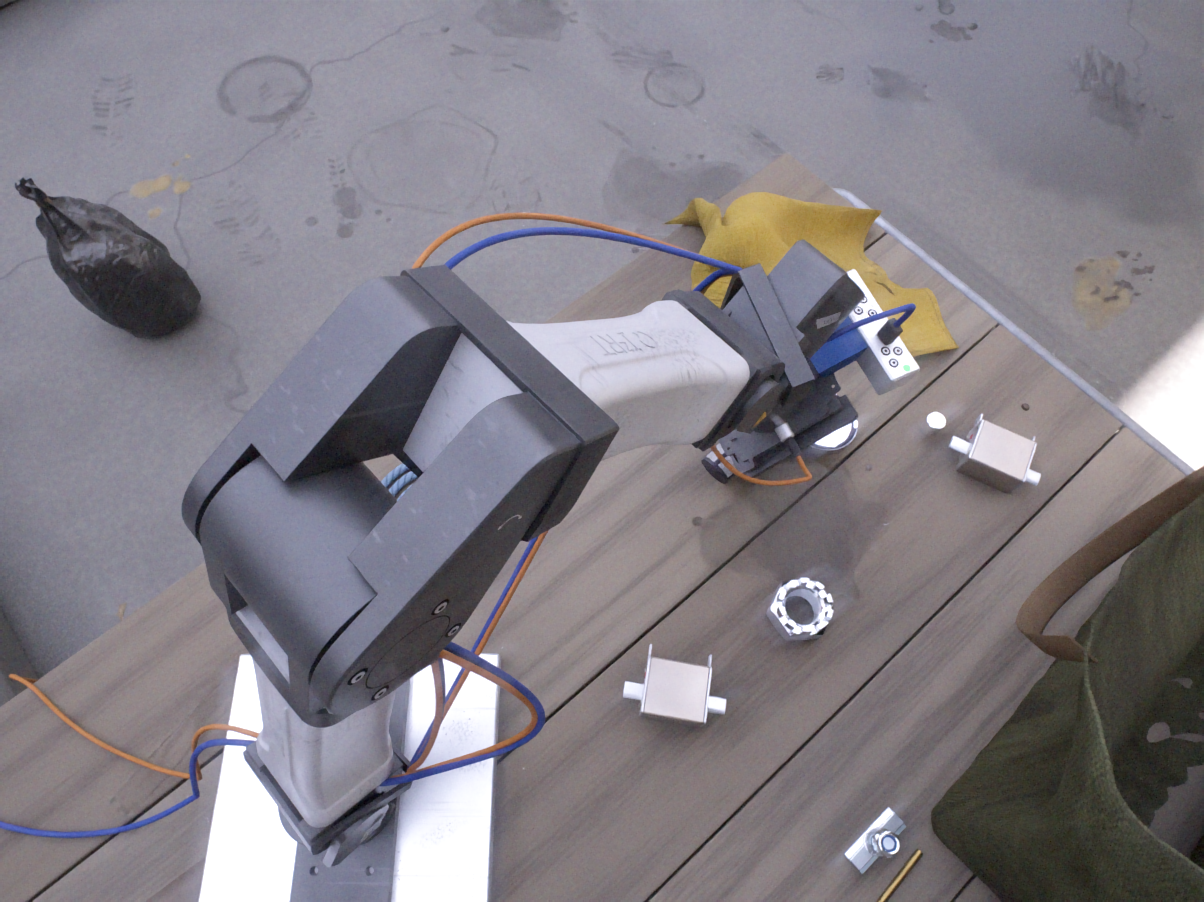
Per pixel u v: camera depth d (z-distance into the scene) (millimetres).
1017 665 625
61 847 572
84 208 1444
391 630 234
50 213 1391
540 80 1985
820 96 1964
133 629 636
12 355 1662
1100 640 462
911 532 670
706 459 668
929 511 678
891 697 616
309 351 251
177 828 577
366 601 237
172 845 573
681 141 1903
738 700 615
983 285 1736
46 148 1895
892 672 623
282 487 253
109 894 560
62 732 604
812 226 779
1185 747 600
